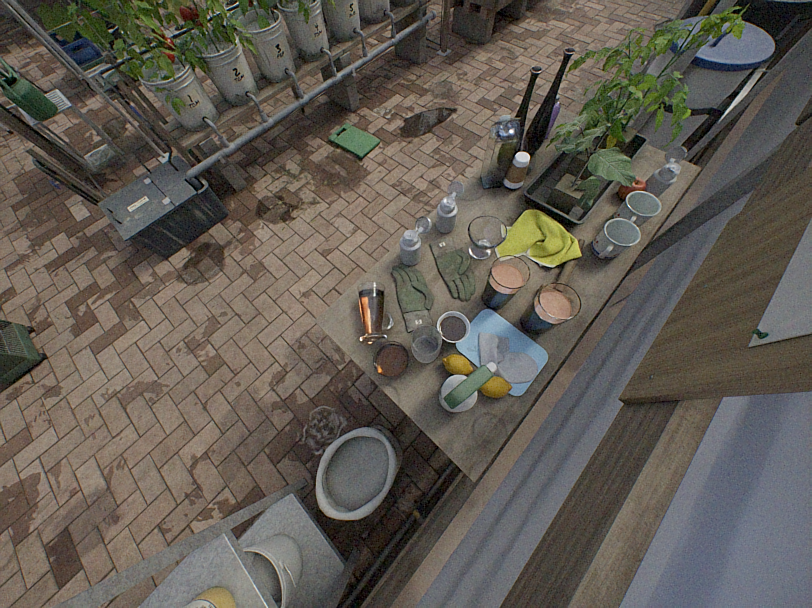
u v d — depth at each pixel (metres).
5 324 1.667
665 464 0.325
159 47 1.470
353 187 2.102
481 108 2.385
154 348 1.665
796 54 0.780
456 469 1.282
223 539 0.759
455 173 2.098
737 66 0.903
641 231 0.799
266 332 1.664
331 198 2.068
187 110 1.663
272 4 2.312
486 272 0.775
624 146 0.862
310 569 1.064
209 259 1.905
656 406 0.383
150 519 1.314
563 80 2.479
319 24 1.882
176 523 1.302
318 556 1.079
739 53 0.922
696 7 1.109
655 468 0.324
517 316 0.718
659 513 0.307
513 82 2.506
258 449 1.409
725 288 0.417
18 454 1.467
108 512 1.337
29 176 2.372
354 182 2.121
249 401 1.508
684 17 1.169
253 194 2.133
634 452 0.357
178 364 1.616
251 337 1.657
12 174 2.395
